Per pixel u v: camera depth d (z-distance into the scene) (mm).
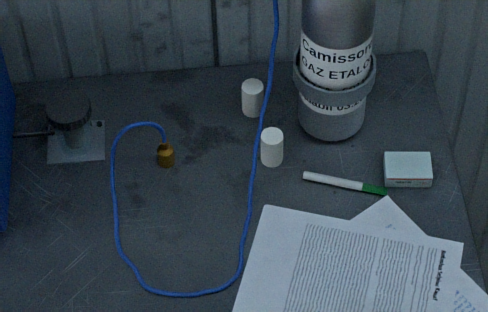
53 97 1526
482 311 1396
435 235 1475
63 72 1689
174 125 1605
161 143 1520
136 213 1504
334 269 1441
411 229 1481
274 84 1655
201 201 1516
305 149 1573
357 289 1420
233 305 1409
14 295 1420
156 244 1471
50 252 1464
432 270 1437
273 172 1547
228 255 1458
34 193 1528
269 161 1542
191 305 1409
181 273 1441
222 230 1485
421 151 1569
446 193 1520
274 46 1435
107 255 1460
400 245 1464
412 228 1482
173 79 1664
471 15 1668
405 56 1691
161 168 1554
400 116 1612
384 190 1510
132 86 1656
